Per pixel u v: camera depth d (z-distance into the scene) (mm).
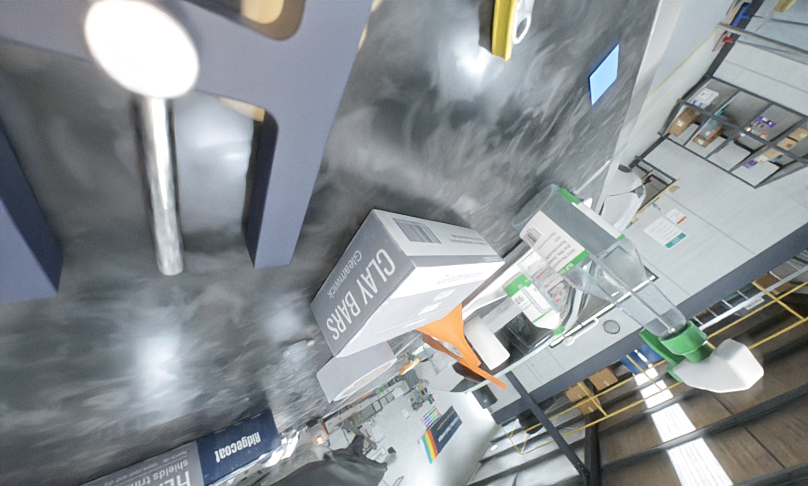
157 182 65
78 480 192
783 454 3554
